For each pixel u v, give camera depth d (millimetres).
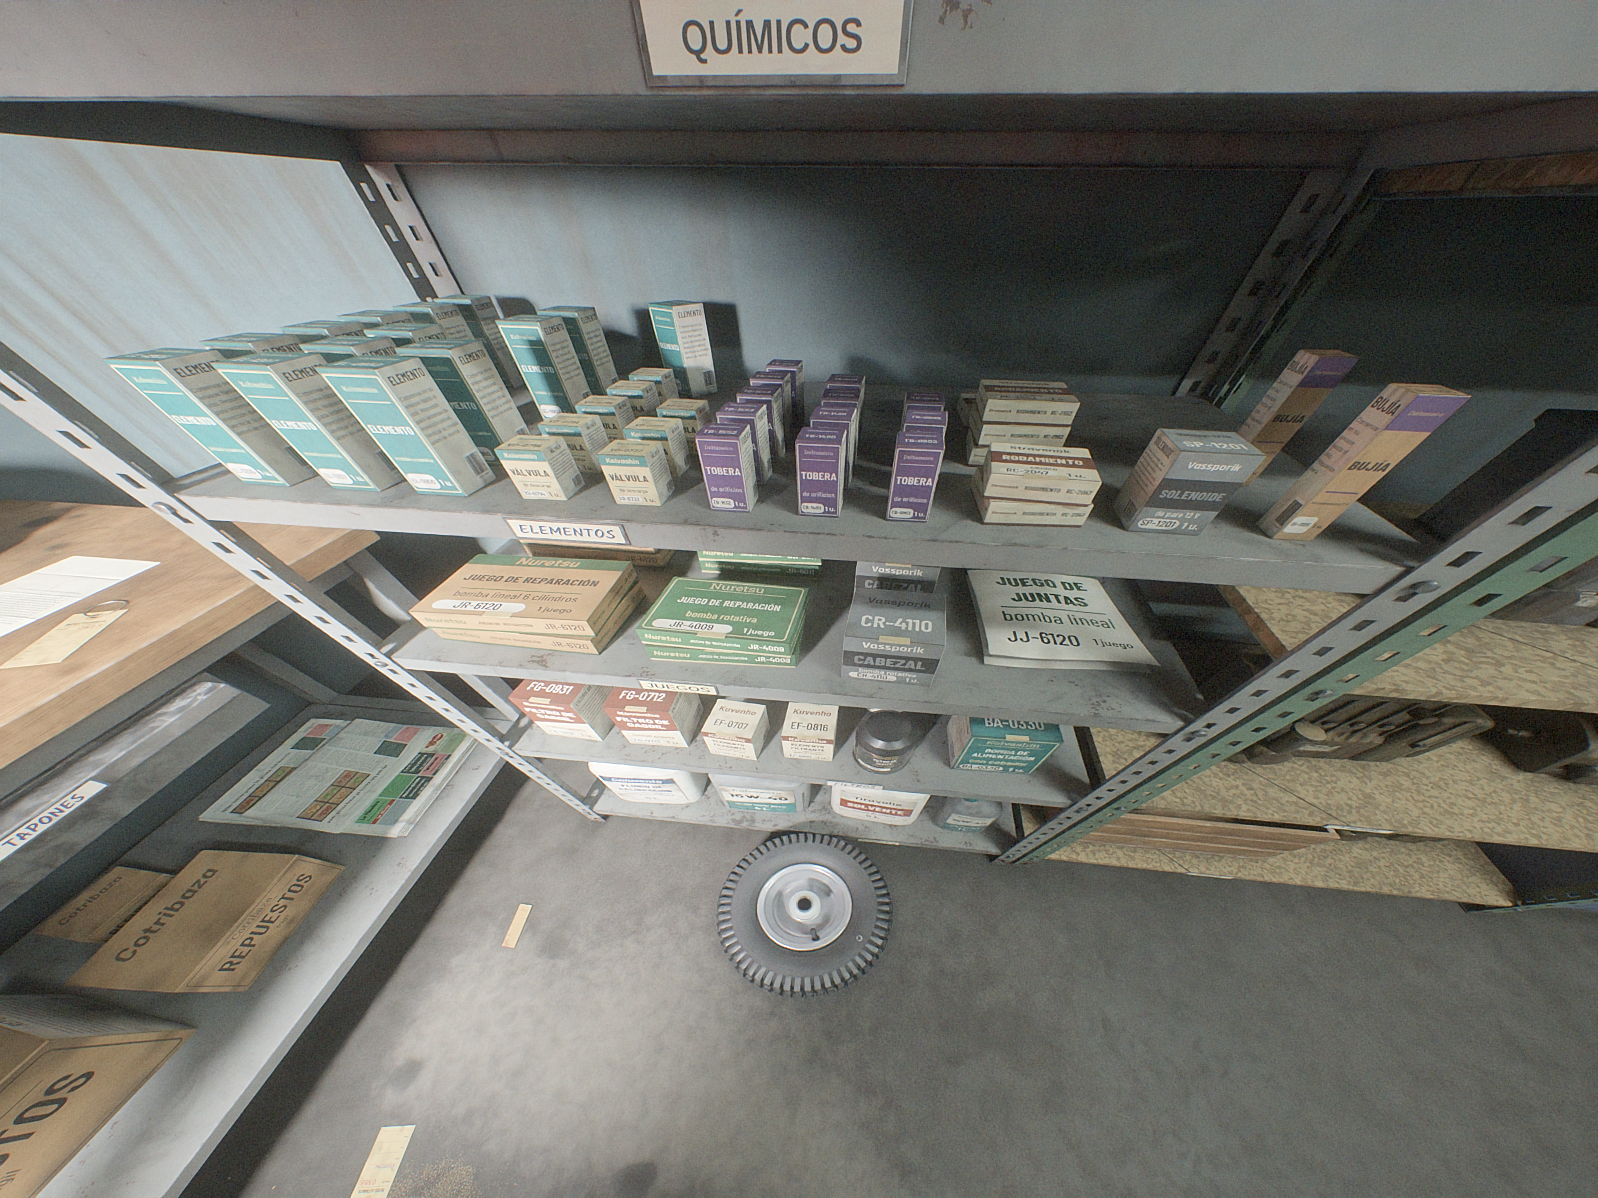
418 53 182
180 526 422
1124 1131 799
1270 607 526
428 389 349
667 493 393
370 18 176
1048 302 570
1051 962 977
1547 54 157
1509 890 1007
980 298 574
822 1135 792
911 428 360
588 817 1174
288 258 614
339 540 706
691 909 1044
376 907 880
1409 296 531
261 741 1166
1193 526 352
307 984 793
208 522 416
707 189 518
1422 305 537
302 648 1226
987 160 473
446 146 506
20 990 783
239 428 368
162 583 612
